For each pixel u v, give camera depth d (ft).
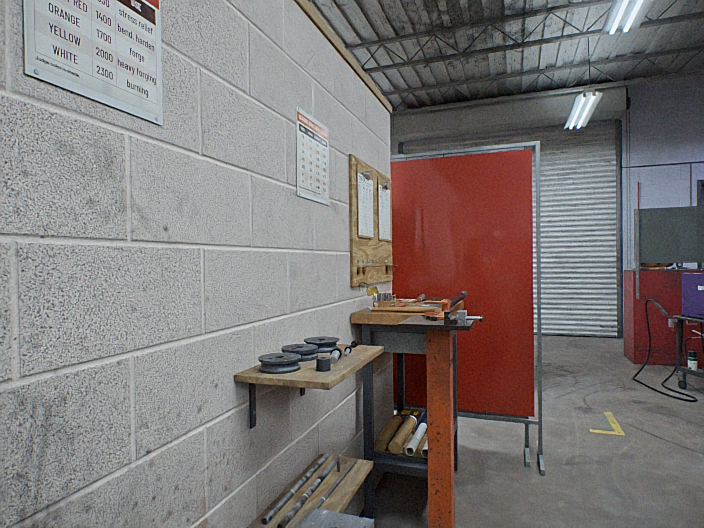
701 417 10.383
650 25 13.598
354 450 6.404
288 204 4.591
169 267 2.993
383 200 7.691
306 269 4.974
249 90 3.937
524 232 8.345
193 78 3.234
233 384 3.660
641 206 20.582
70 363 2.319
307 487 4.474
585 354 17.400
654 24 13.543
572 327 21.498
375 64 18.466
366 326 6.279
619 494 7.049
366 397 6.296
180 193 3.097
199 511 3.252
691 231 15.183
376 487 7.376
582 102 15.950
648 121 20.432
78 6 2.367
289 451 4.557
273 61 4.325
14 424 2.057
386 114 8.204
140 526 2.739
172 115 3.031
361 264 6.617
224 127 3.579
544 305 21.937
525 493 7.120
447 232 8.829
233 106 3.698
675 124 20.080
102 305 2.503
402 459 6.264
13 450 2.052
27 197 2.121
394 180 9.179
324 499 4.184
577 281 21.376
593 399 11.824
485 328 8.612
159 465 2.890
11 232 2.052
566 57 18.351
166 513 2.945
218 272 3.488
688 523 6.255
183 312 3.116
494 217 8.523
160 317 2.913
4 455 2.016
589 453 8.549
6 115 2.035
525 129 22.220
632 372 14.559
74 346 2.341
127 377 2.660
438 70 19.427
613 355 17.149
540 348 8.253
